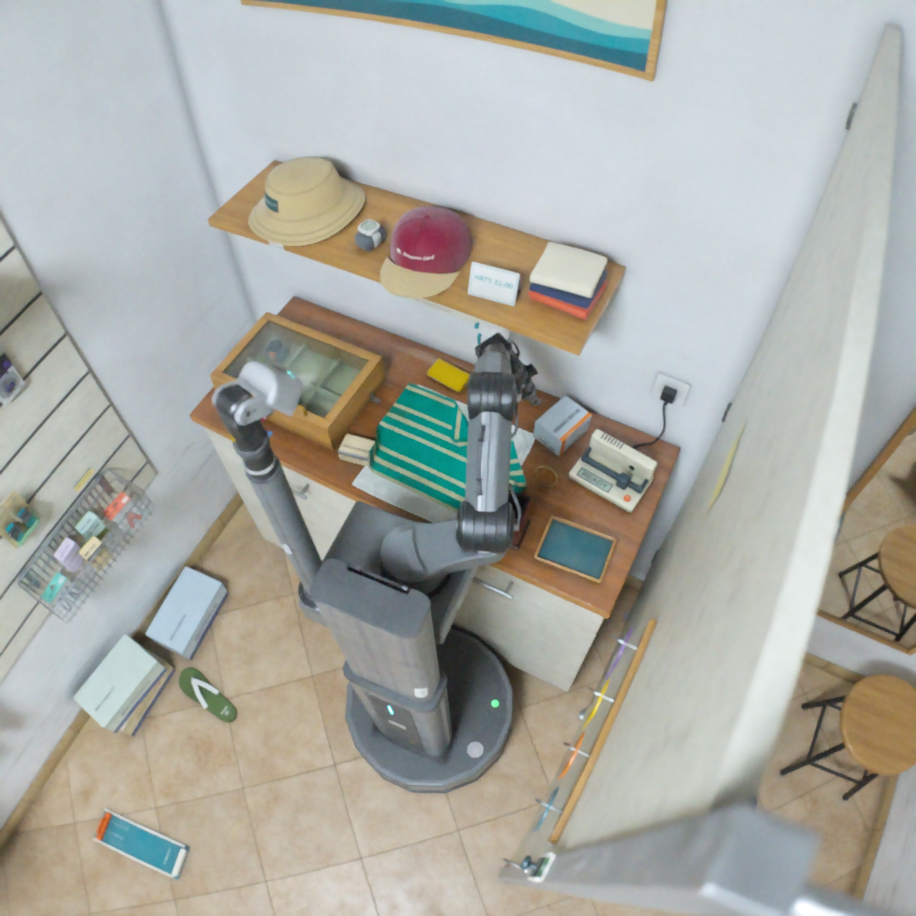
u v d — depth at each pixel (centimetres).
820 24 89.6
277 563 267.0
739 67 102.2
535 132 132.5
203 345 221.7
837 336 52.3
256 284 224.5
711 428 173.5
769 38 95.7
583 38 110.2
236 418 85.3
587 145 129.2
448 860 207.5
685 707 52.0
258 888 201.8
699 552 96.0
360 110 148.3
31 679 197.5
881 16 83.7
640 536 170.6
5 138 126.7
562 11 107.8
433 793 219.9
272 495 101.3
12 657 184.3
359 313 209.7
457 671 218.7
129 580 230.7
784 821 24.4
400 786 212.0
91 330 174.6
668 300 149.4
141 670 223.2
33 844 205.1
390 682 144.0
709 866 24.0
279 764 225.3
